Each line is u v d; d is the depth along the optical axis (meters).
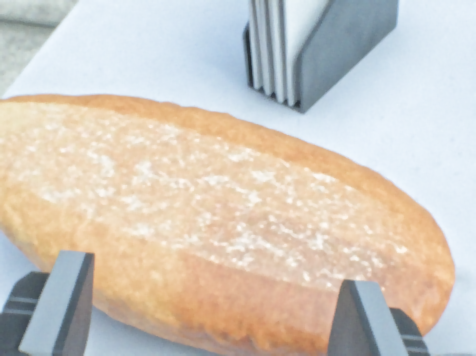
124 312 0.354
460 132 0.491
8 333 0.124
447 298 0.347
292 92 0.508
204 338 0.347
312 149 0.383
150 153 0.374
